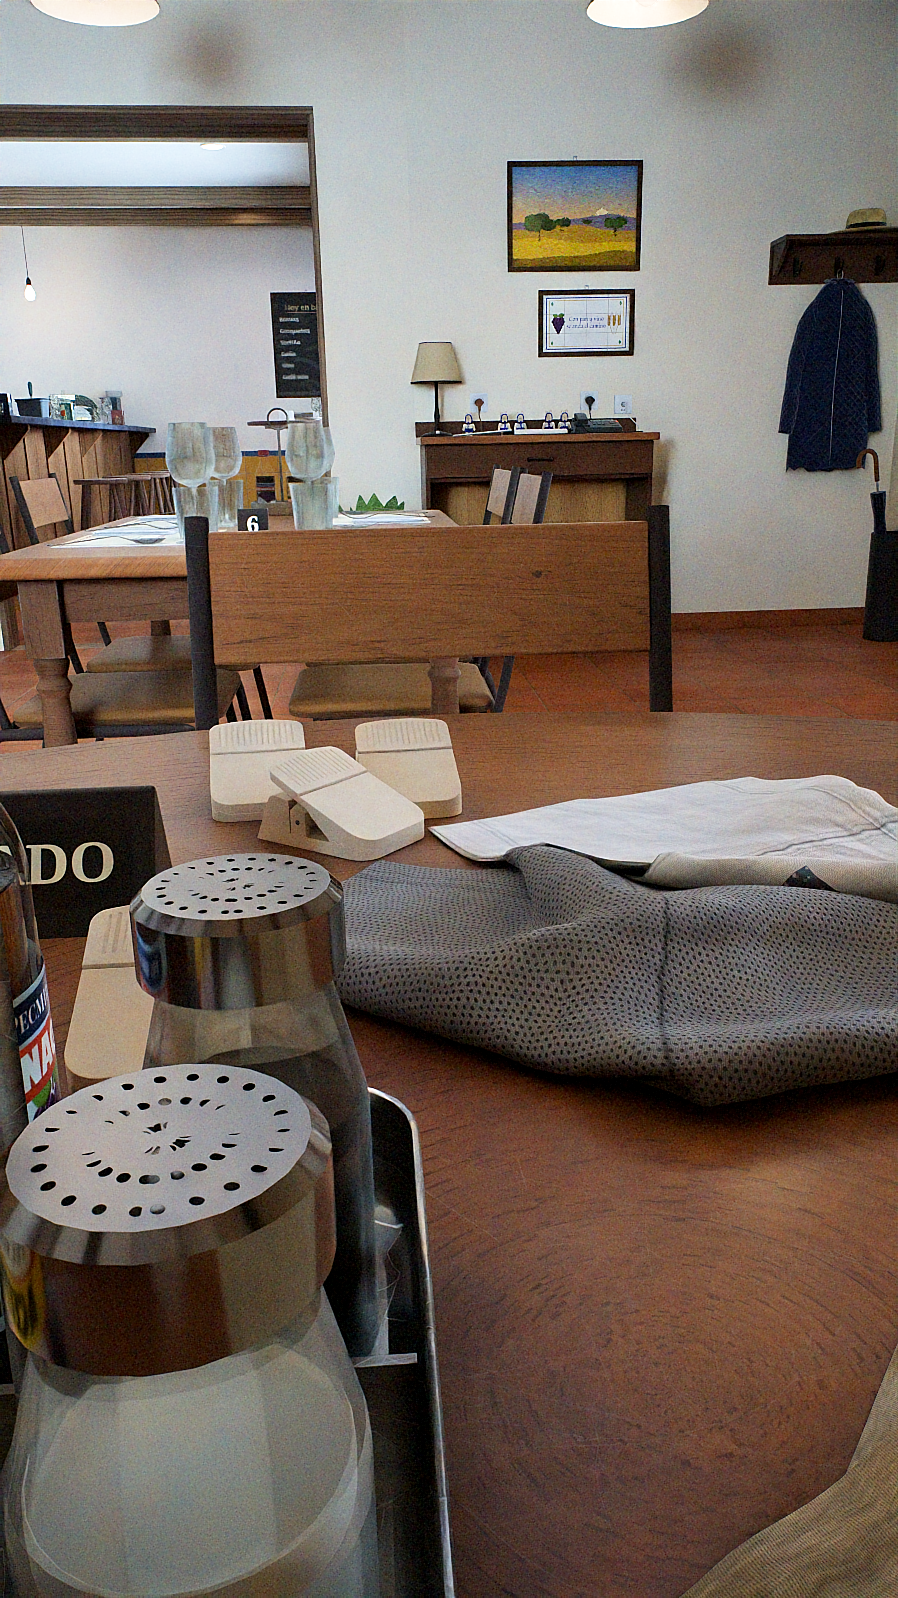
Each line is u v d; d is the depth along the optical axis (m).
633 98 5.226
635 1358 0.214
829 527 5.824
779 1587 0.165
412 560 0.880
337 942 0.191
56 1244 0.108
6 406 6.668
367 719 0.718
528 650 0.891
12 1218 0.112
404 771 0.538
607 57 5.174
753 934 0.350
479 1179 0.267
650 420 5.617
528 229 5.336
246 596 0.874
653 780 0.576
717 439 5.665
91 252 10.519
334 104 5.149
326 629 0.880
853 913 0.370
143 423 10.951
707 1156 0.273
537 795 0.555
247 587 0.873
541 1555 0.177
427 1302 0.183
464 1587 0.173
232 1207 0.111
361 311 5.390
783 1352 0.215
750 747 0.634
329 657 0.882
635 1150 0.276
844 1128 0.284
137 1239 0.107
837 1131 0.282
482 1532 0.181
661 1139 0.280
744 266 5.454
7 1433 0.175
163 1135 0.123
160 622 2.970
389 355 5.452
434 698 2.014
